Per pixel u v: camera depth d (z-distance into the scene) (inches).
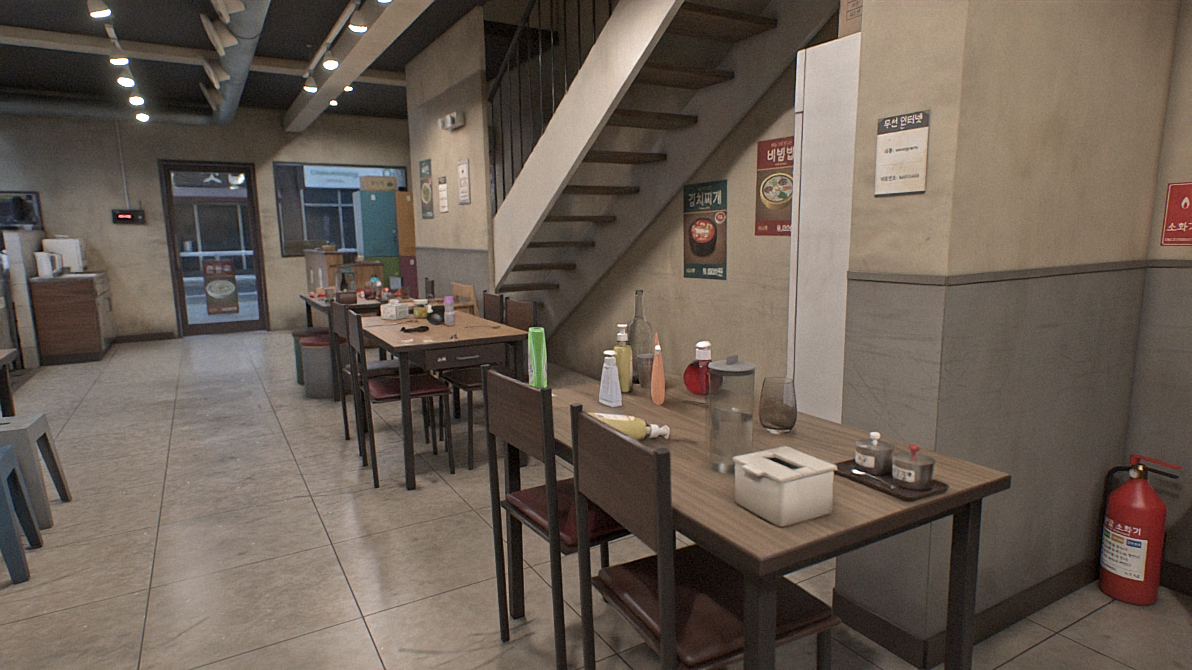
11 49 223.87
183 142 311.95
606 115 135.11
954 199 66.61
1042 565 85.13
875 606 78.77
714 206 160.86
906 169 70.21
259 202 330.48
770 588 44.08
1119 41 78.34
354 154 349.81
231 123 320.53
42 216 290.32
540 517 71.56
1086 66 75.55
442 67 210.25
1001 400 75.54
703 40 159.17
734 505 49.17
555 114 152.38
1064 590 88.18
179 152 311.65
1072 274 79.84
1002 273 72.11
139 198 306.27
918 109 68.62
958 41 64.62
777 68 137.97
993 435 75.61
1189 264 85.44
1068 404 83.38
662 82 151.21
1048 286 77.48
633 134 187.62
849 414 79.29
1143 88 82.63
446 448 148.71
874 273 74.40
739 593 56.11
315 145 339.95
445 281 227.72
